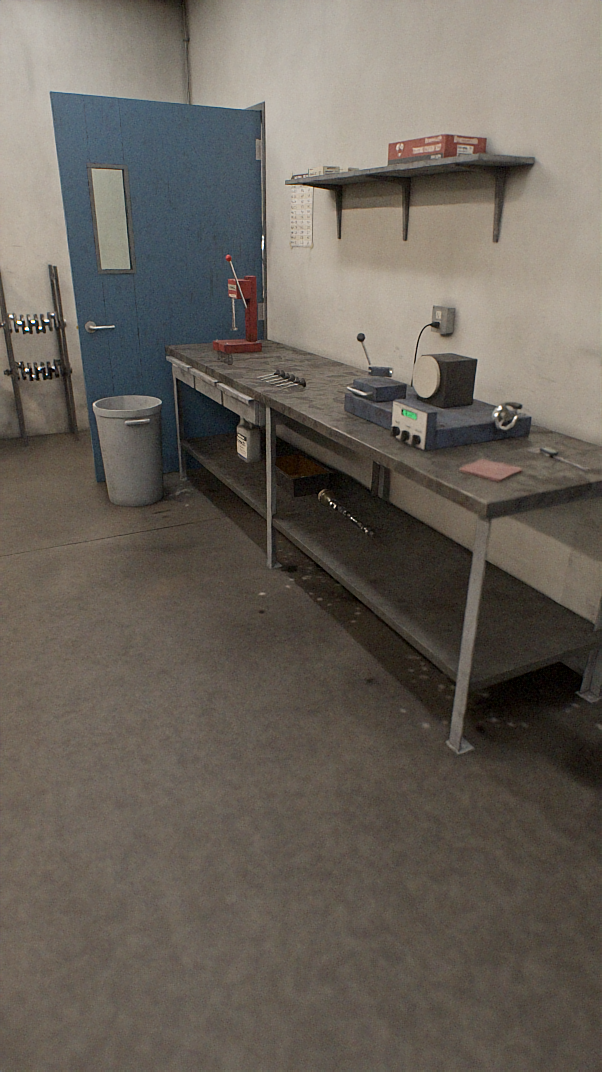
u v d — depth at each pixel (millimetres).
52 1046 1378
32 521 3872
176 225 4085
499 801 1990
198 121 3929
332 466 4058
